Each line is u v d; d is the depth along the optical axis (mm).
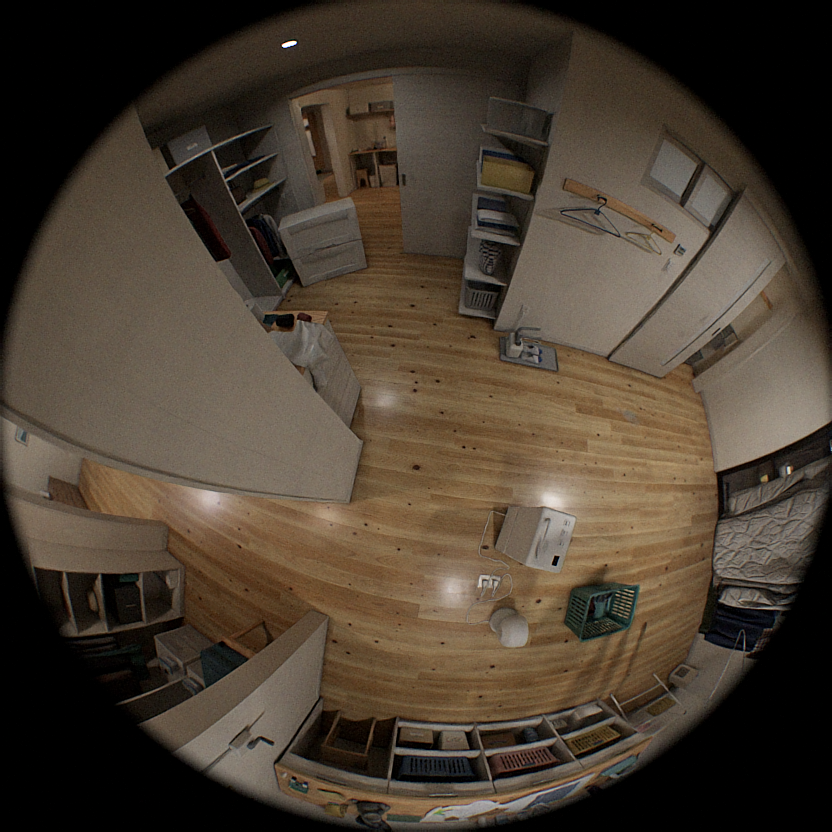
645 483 1461
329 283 2331
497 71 496
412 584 1308
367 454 1639
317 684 915
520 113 841
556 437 1651
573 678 873
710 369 1503
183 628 897
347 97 1810
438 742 637
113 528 735
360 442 1614
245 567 1303
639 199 627
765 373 694
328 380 1258
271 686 469
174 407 315
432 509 1495
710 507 1251
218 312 383
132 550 870
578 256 1155
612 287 1255
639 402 1743
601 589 1066
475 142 1190
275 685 497
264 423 620
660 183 482
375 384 1841
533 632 1117
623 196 668
